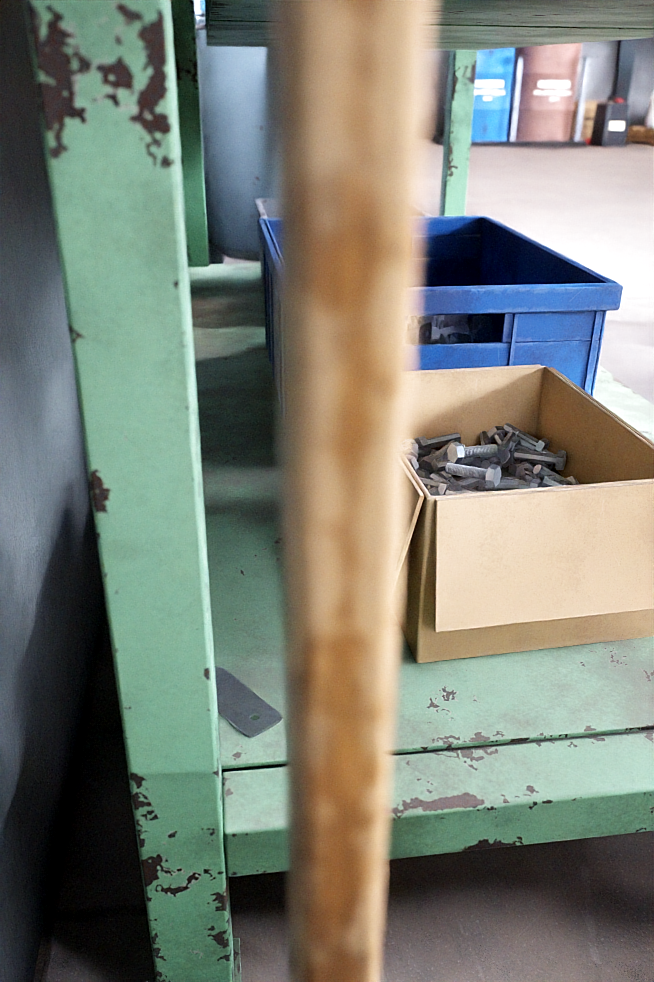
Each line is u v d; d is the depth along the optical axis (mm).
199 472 401
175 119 331
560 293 876
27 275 687
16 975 547
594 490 584
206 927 528
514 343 901
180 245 342
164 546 402
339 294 113
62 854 688
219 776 477
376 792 156
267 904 649
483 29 909
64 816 723
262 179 2215
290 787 171
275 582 728
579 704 591
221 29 975
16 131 675
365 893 168
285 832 500
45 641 682
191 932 528
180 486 390
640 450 663
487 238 1273
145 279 346
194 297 1639
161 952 532
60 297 828
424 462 781
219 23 852
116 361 359
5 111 641
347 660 141
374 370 118
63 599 765
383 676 144
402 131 105
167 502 392
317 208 108
